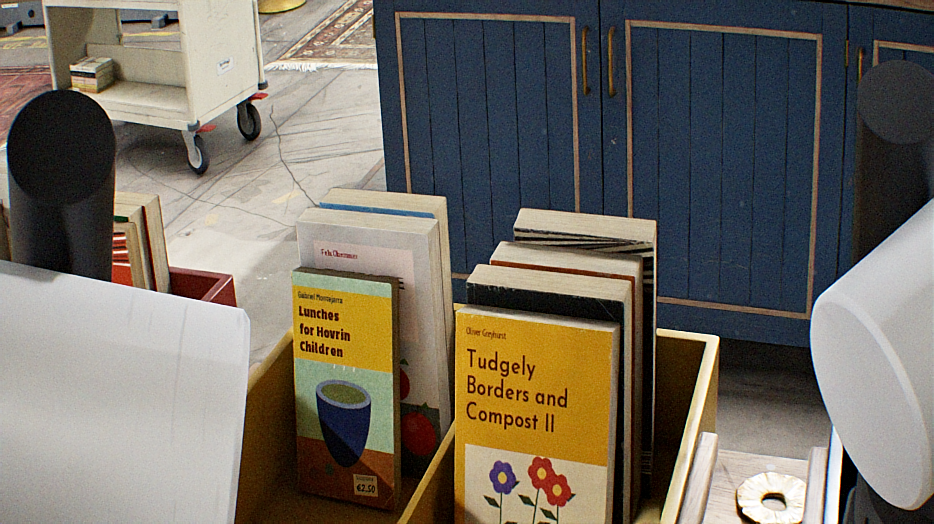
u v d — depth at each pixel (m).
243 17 4.202
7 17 6.615
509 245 0.994
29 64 5.840
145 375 0.275
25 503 0.267
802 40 2.383
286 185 3.996
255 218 3.781
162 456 0.272
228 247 3.610
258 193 3.959
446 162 2.824
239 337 0.291
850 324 0.323
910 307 0.310
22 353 0.267
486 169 2.789
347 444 1.058
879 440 0.332
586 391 0.869
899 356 0.304
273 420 1.092
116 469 0.270
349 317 1.032
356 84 4.870
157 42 5.835
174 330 0.285
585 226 0.986
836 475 0.858
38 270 0.290
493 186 2.798
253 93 4.321
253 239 3.644
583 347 0.864
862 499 0.414
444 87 2.756
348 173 4.035
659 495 1.040
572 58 2.603
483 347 0.896
